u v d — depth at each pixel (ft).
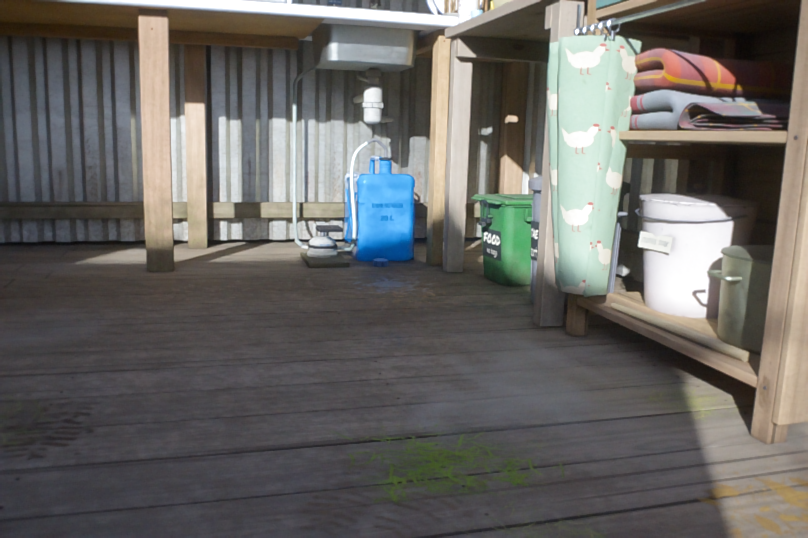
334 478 3.227
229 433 3.670
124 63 9.178
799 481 3.284
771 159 5.470
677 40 6.061
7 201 9.157
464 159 8.152
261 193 10.045
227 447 3.504
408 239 8.985
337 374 4.653
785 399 3.601
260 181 10.011
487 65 10.599
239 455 3.427
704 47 5.928
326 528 2.802
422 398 4.265
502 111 10.600
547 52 8.064
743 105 4.316
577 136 5.024
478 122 10.640
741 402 4.326
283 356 4.987
